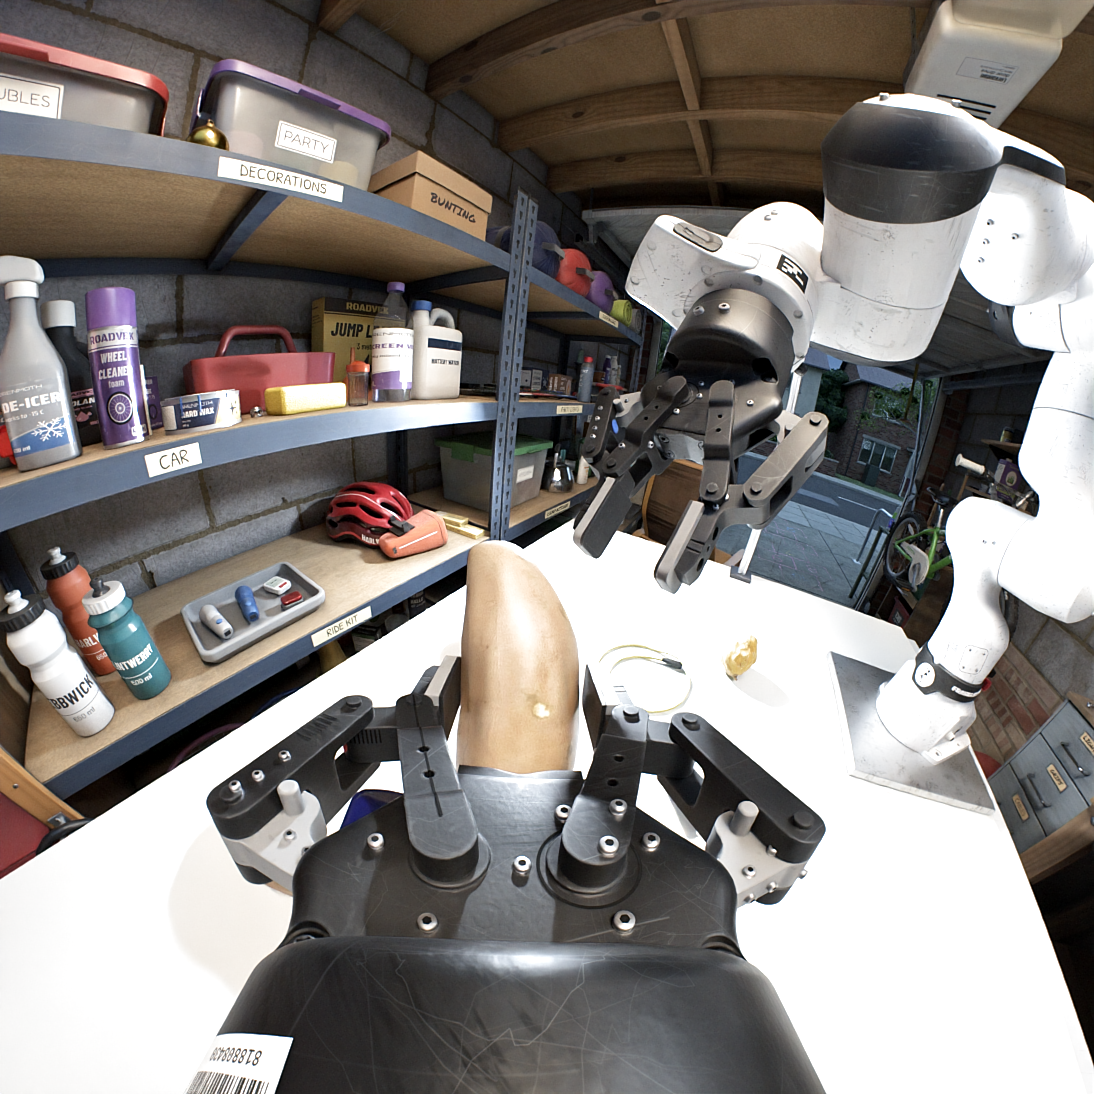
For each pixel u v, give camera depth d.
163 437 0.302
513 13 0.343
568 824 0.052
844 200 0.102
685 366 0.178
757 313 0.143
